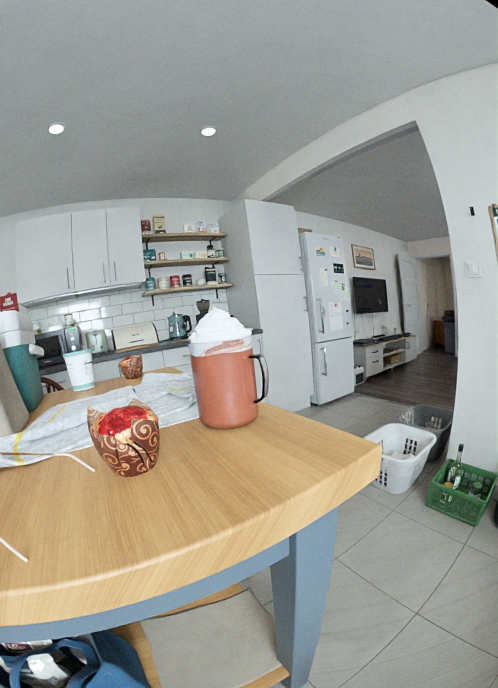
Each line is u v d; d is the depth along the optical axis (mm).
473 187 772
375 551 966
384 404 2661
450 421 1598
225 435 327
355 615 682
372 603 712
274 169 1960
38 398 604
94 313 2212
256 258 2294
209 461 268
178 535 166
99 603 126
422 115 781
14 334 479
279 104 1087
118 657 352
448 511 1012
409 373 3661
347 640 587
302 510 201
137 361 775
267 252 2339
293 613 296
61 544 149
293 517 197
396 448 1603
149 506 201
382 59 558
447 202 935
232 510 190
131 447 232
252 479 228
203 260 2457
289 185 1933
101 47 433
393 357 3918
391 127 982
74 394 671
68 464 277
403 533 1016
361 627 624
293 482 216
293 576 274
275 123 1298
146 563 142
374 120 1043
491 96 377
